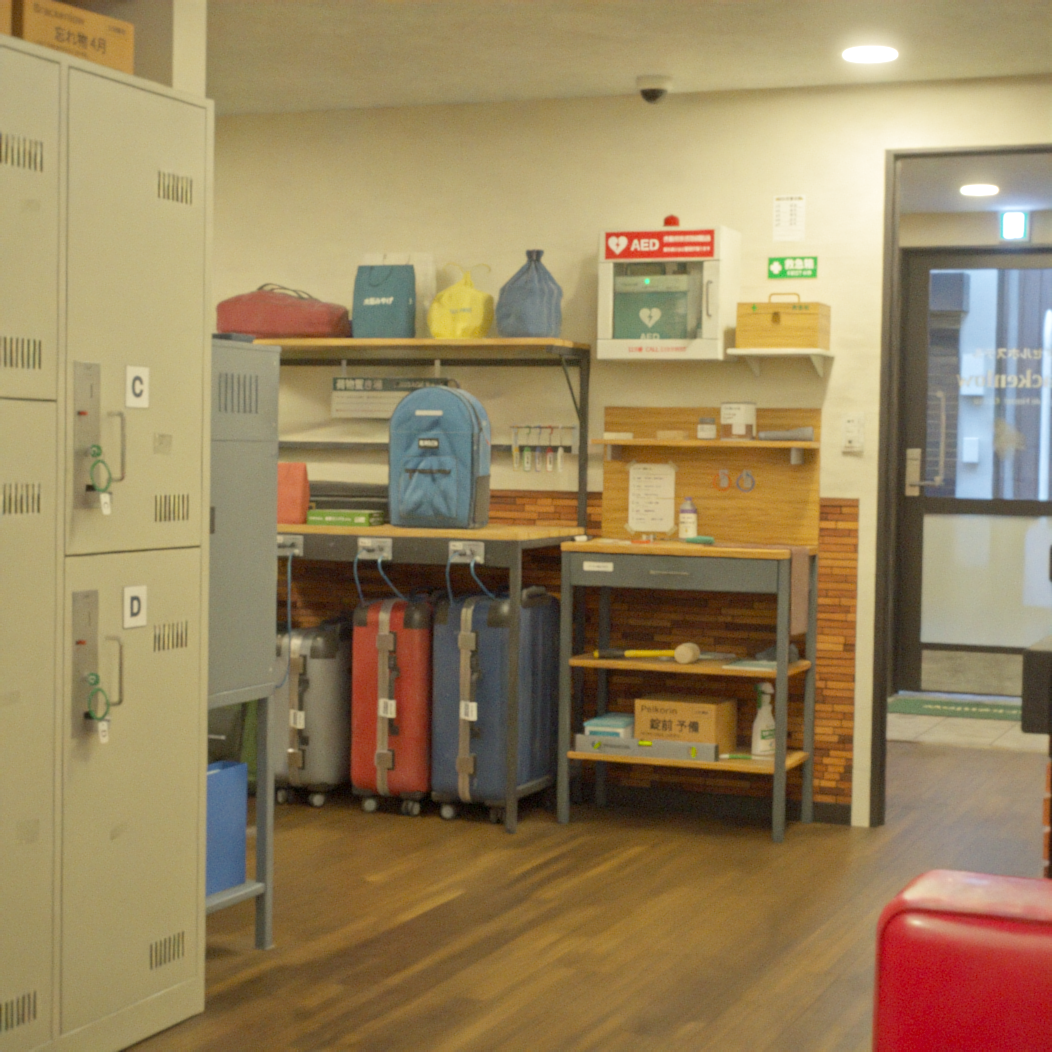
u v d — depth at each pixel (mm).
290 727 6356
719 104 6314
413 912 4959
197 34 4101
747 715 6333
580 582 6122
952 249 9414
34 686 3492
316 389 6869
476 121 6620
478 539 6005
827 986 4338
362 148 6777
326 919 4870
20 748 3461
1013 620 9458
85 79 3576
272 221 6912
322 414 6863
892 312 6176
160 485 3842
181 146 3873
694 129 6346
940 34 5417
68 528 3570
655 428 6395
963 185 8432
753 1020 4068
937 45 5563
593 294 6488
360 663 6245
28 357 3555
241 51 5820
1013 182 8313
